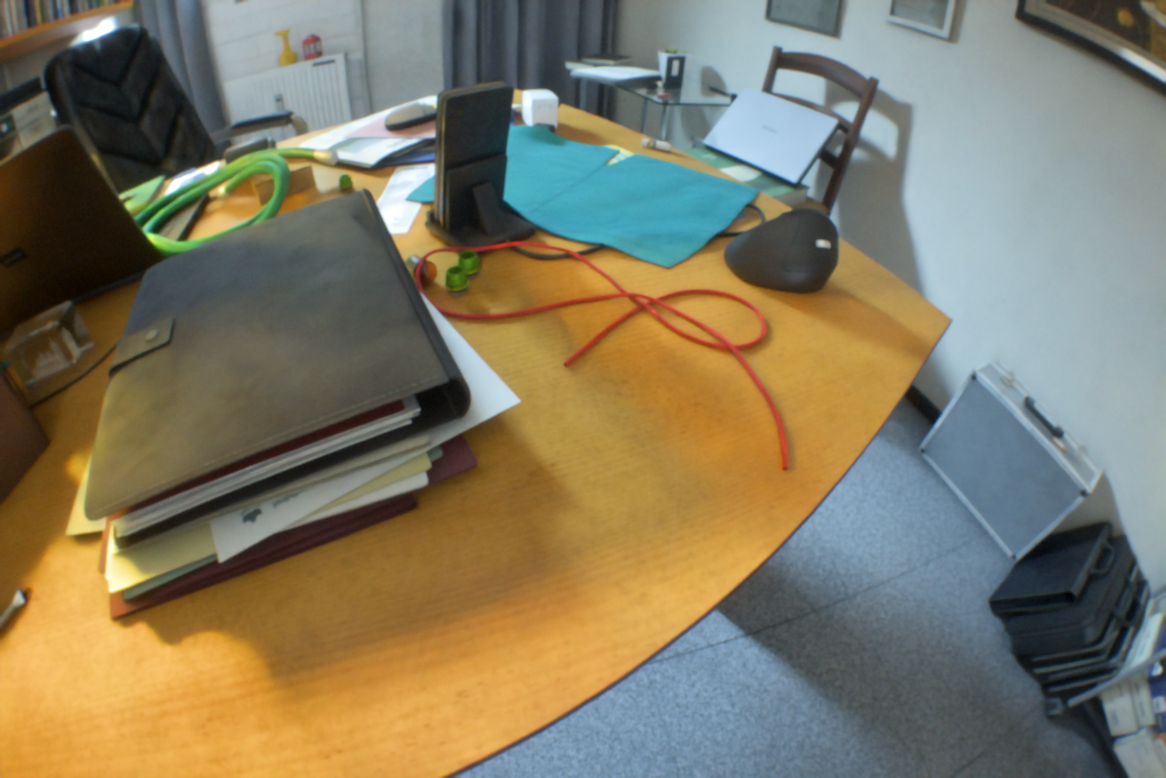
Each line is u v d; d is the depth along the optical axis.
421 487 0.285
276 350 0.277
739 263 0.481
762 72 1.574
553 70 2.366
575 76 1.672
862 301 0.485
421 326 0.300
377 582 0.253
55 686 0.154
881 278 0.527
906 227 1.301
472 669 0.225
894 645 0.917
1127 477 0.796
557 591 0.260
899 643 0.919
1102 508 0.876
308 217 0.406
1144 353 0.709
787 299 0.472
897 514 1.166
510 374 0.374
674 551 0.281
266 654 0.213
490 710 0.212
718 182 0.674
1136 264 0.677
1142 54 0.438
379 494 0.267
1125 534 0.805
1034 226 0.916
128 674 0.180
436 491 0.298
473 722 0.206
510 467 0.315
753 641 0.938
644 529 0.290
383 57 2.155
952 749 0.728
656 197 0.613
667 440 0.338
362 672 0.216
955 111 0.999
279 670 0.208
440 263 0.479
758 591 1.019
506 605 0.252
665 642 0.242
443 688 0.217
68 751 0.130
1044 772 0.632
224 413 0.239
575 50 2.221
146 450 0.215
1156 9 0.341
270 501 0.252
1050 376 0.987
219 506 0.234
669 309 0.438
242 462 0.243
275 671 0.207
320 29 1.914
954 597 0.990
